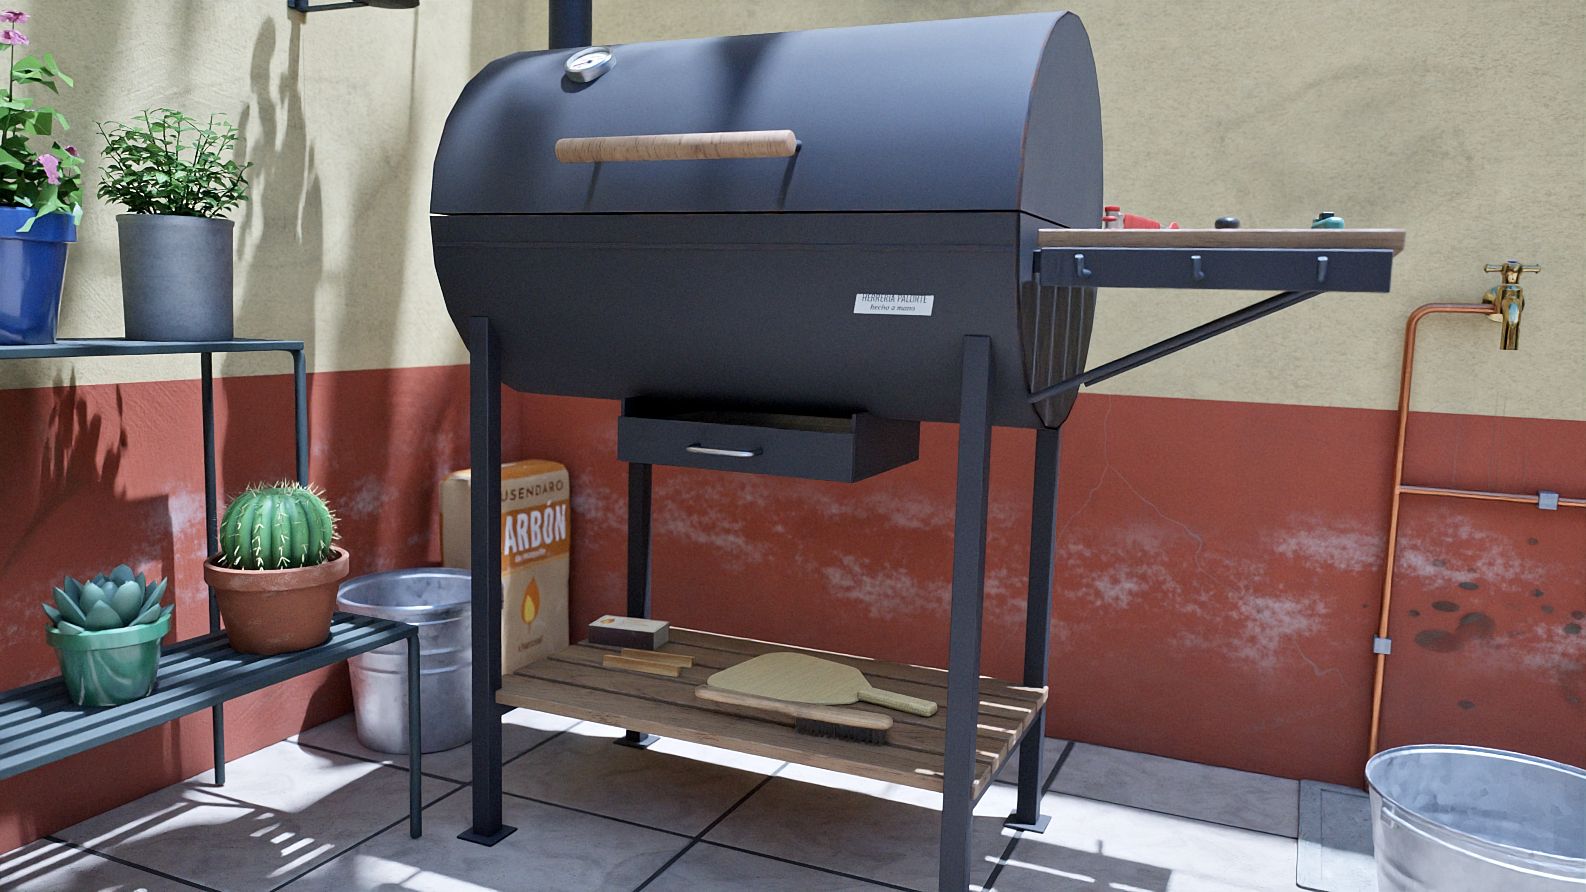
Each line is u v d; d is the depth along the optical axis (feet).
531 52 5.376
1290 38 5.991
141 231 4.869
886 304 4.247
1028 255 4.129
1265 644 6.327
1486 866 3.694
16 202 4.390
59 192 4.480
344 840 5.335
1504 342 5.411
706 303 4.588
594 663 5.758
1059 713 6.833
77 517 5.306
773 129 4.384
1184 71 6.213
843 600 7.330
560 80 4.939
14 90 4.918
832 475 4.751
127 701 4.166
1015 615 6.883
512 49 7.853
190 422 5.805
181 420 5.758
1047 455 5.447
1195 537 6.421
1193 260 3.640
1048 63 4.191
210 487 5.673
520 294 4.940
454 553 7.269
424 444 7.352
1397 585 6.033
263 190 6.104
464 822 5.543
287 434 6.361
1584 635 5.716
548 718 6.953
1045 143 4.242
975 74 4.156
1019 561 6.841
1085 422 6.605
